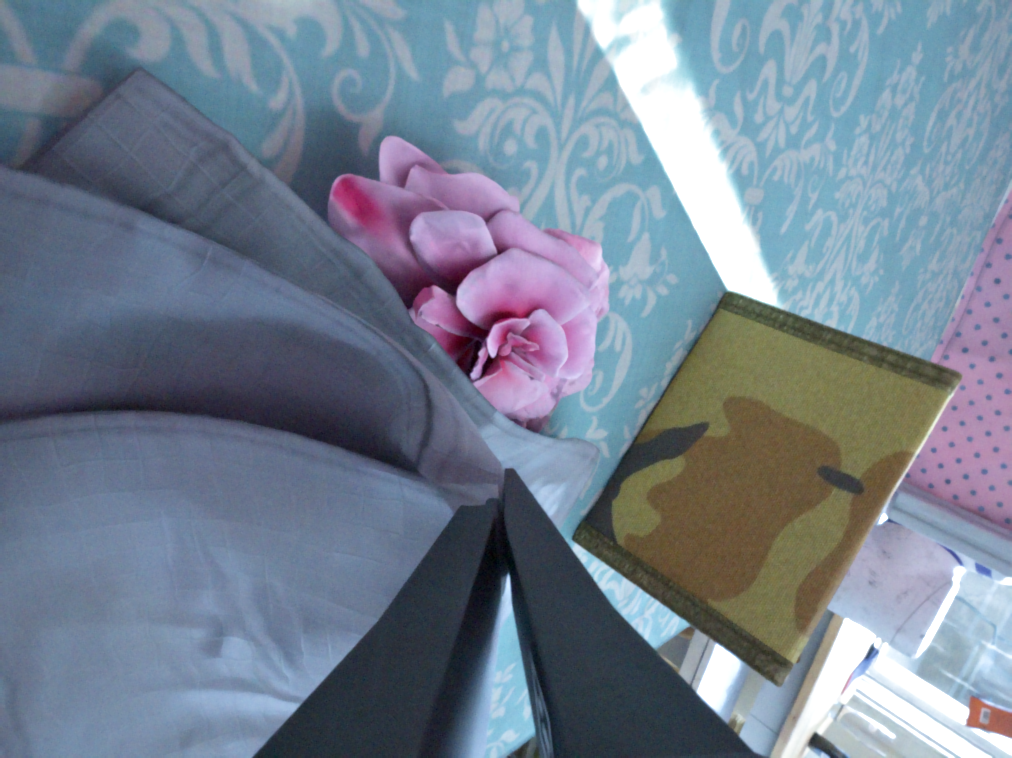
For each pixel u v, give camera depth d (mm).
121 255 110
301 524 130
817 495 250
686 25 213
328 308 111
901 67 338
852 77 305
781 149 286
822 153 314
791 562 246
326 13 136
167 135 114
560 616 81
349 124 148
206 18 122
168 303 117
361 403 125
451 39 157
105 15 112
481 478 108
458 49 160
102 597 139
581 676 72
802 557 245
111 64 115
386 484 120
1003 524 622
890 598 1201
